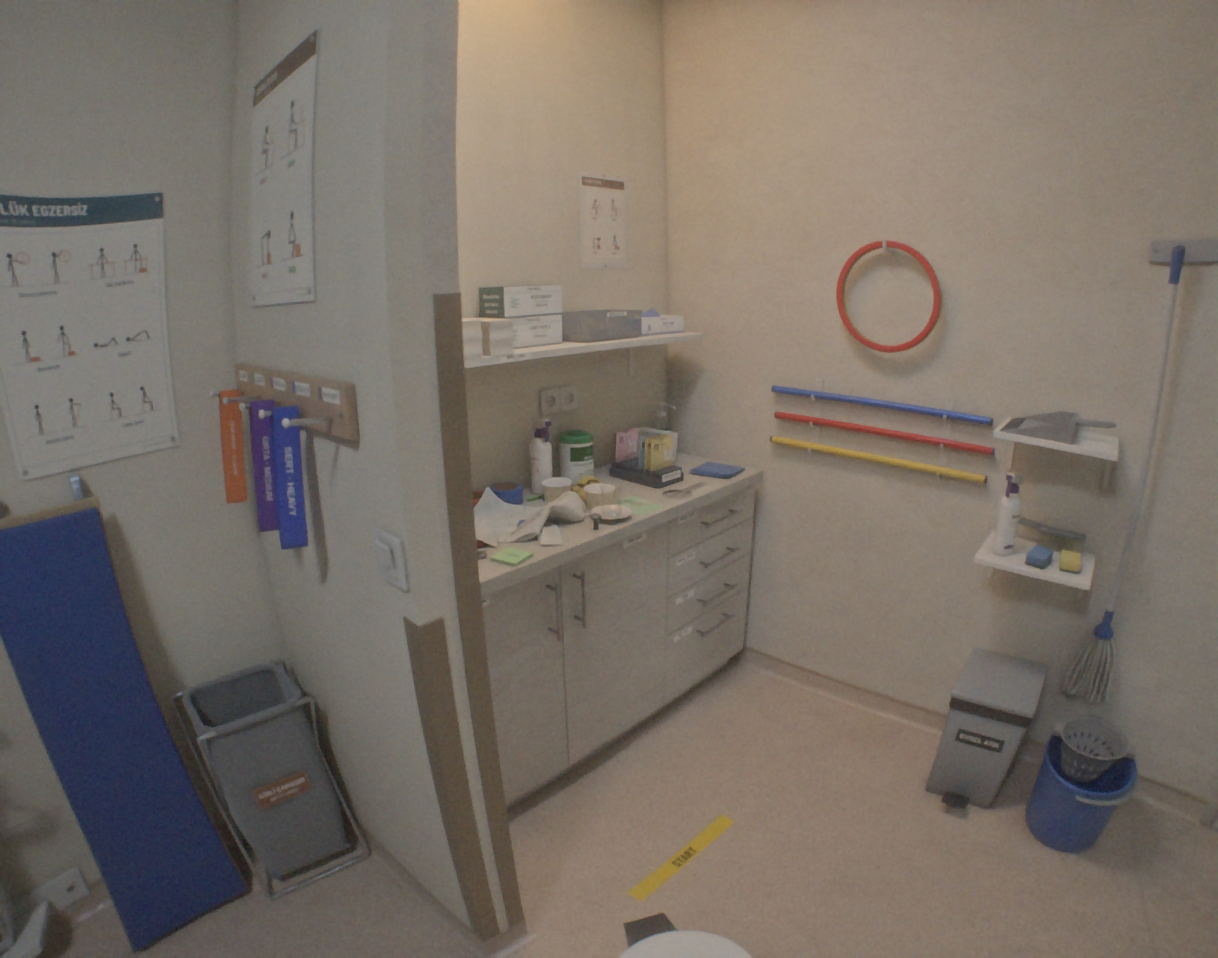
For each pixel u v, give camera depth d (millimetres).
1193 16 1187
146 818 1183
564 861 1637
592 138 2098
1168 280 1268
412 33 784
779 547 2421
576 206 2112
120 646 1175
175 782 1246
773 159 2081
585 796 1912
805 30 1844
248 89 1170
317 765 1462
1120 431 1481
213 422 1419
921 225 1792
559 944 1335
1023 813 1570
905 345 1872
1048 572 1508
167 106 1144
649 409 2572
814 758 2025
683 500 2038
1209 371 1280
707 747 2132
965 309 1762
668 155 2369
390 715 1197
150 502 1326
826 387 2157
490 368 1997
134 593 1315
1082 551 1611
